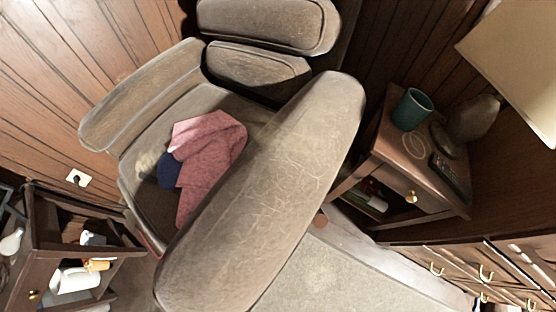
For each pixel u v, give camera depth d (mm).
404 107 305
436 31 249
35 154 244
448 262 355
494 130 241
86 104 381
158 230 340
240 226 196
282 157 243
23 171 208
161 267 175
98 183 561
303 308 570
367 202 644
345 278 628
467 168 292
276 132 271
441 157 309
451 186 261
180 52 484
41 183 284
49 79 215
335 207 805
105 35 314
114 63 408
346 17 300
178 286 156
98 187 567
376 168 386
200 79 651
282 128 273
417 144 327
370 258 669
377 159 356
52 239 228
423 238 400
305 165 241
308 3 253
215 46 476
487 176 237
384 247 688
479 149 292
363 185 707
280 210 214
